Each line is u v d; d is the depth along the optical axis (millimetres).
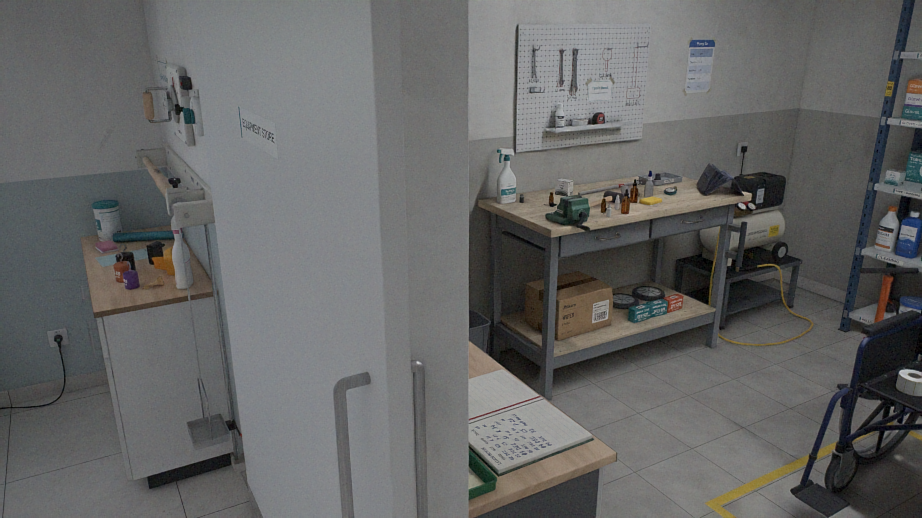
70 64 3098
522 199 3455
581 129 3598
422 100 1050
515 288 3839
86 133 3206
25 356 3348
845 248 4491
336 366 1230
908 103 3658
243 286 1866
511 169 3597
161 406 2665
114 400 2572
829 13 4326
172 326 2598
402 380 1031
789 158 4708
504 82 3427
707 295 4446
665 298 3796
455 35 1046
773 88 4425
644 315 3691
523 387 1946
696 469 2884
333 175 1072
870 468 2888
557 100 3590
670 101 4015
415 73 1032
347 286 1102
